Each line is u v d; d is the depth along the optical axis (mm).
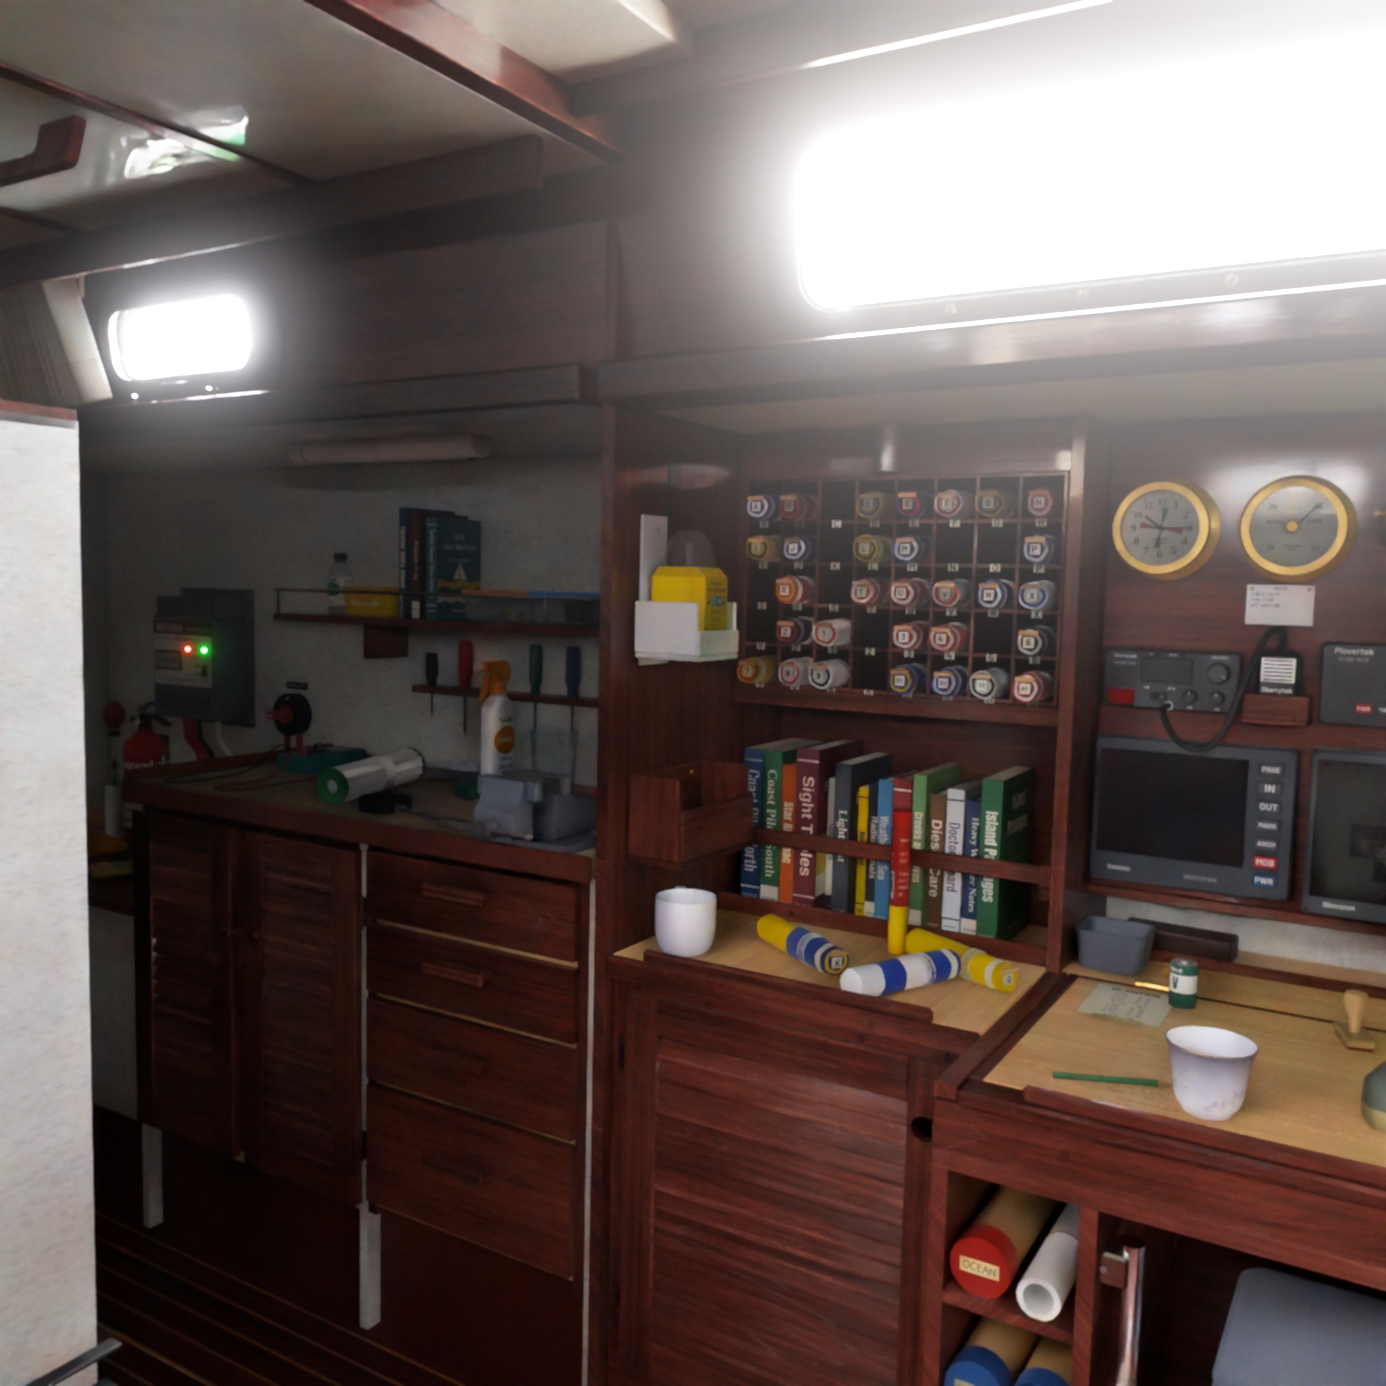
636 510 1770
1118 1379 1293
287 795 2232
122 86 1443
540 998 1846
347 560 2725
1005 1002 1614
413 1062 1993
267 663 2884
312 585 2788
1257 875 1706
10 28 1295
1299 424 1675
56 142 1530
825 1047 1600
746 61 1399
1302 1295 1448
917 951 1773
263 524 2861
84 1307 1130
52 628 1062
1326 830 1647
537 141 1563
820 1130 1620
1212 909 1767
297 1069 2155
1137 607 1800
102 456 2675
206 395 2189
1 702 1028
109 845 2811
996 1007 1594
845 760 2053
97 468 3000
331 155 1663
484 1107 1918
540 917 1836
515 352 1825
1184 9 1281
